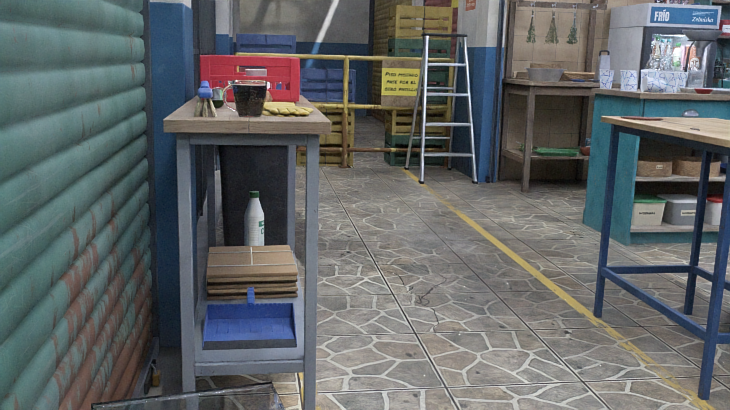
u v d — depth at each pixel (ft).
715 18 18.092
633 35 18.489
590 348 8.507
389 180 19.656
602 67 18.240
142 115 7.304
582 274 11.463
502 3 18.859
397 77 21.404
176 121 5.359
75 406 4.524
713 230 13.521
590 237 13.898
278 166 10.175
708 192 15.260
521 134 20.179
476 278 11.101
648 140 14.824
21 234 3.519
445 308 9.733
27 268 3.688
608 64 18.253
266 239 10.405
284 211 10.347
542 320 9.383
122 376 6.368
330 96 21.554
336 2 39.117
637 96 12.760
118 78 5.982
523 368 7.904
